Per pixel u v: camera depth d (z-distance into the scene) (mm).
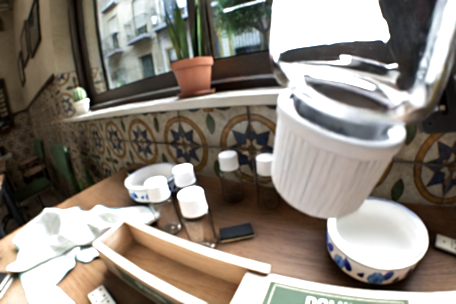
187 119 487
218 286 193
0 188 539
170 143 554
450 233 176
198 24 421
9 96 1840
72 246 244
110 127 710
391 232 207
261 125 396
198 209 224
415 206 248
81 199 414
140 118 585
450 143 224
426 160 257
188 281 201
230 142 449
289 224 279
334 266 197
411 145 265
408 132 261
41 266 211
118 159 769
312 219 280
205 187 414
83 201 404
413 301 98
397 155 283
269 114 378
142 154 653
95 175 1019
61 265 217
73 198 421
